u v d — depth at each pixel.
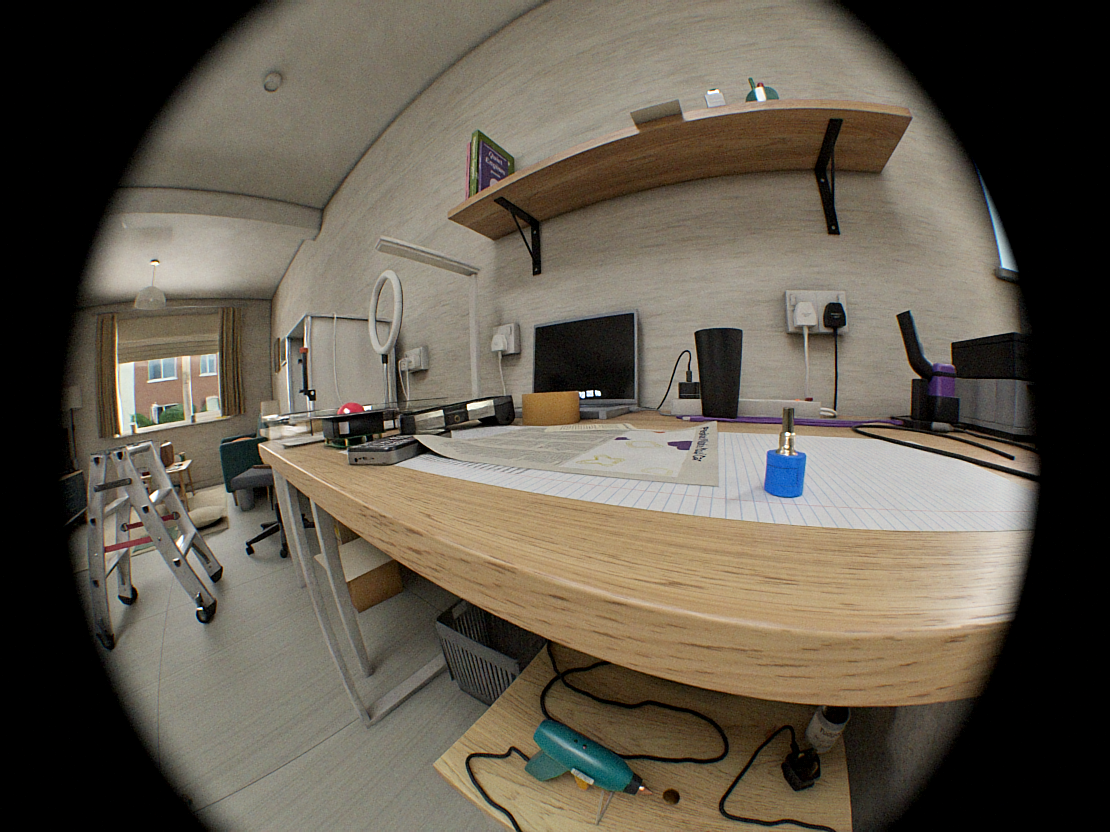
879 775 0.143
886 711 0.199
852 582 0.059
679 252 0.669
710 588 0.075
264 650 0.737
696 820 0.201
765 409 0.485
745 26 0.377
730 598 0.069
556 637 0.092
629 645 0.078
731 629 0.062
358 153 1.446
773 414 0.477
